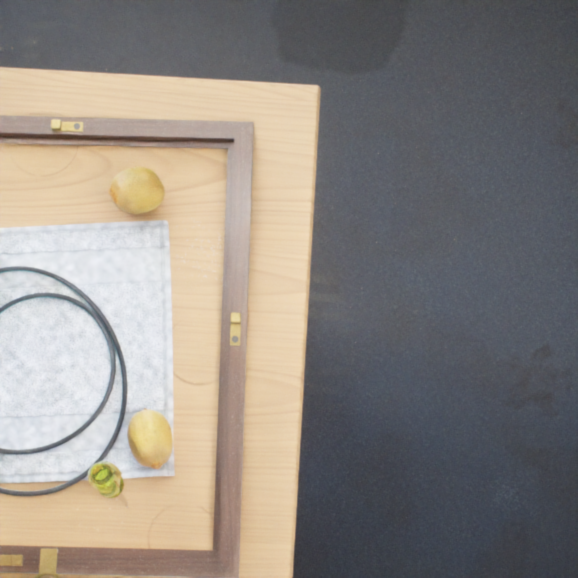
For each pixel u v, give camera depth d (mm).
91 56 2437
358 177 2382
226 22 2454
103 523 1362
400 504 2243
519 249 2351
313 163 1456
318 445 2267
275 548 1357
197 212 1442
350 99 2418
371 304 2326
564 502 2245
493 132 2403
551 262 2345
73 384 1393
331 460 2261
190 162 1456
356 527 2234
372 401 2285
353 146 2396
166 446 1338
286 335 1410
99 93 1475
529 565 2220
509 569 2218
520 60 2437
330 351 2306
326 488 2249
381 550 2225
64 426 1382
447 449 2266
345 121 2408
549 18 2457
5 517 1364
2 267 1423
